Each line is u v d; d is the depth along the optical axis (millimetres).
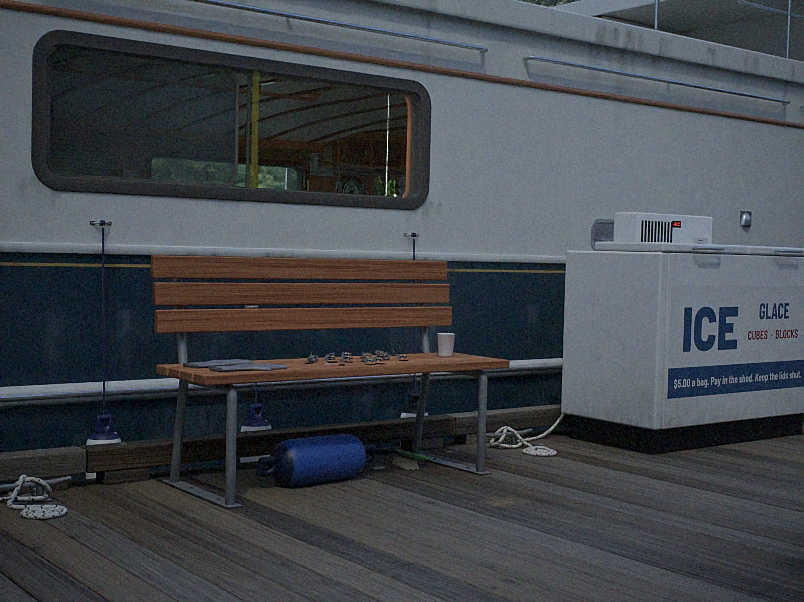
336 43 5142
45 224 4366
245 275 4340
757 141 7104
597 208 6245
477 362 4525
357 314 4619
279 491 4152
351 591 2959
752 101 7052
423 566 3221
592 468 4766
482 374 4576
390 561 3254
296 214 5057
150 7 4584
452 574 3138
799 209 7418
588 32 6064
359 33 5216
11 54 4254
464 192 5652
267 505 3927
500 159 5788
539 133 5947
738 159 6995
